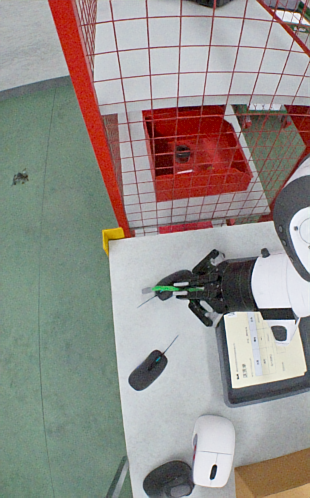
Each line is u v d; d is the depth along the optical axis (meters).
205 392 0.456
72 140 1.871
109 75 0.478
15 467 1.111
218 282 0.407
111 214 1.636
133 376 0.454
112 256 0.554
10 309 1.432
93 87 0.400
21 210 1.665
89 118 0.447
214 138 1.047
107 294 1.458
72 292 1.465
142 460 0.412
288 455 0.397
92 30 0.553
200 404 0.448
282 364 0.462
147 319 0.507
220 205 0.936
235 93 0.452
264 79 0.471
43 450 1.156
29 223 1.629
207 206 0.935
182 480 0.344
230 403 0.418
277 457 0.401
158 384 0.463
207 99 0.460
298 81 0.474
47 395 1.265
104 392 1.273
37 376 1.300
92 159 1.798
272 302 0.308
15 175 1.773
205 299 0.418
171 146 1.033
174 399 0.453
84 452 1.159
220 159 1.006
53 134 1.903
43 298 1.454
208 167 0.962
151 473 0.389
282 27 0.577
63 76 2.035
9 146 1.881
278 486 0.296
